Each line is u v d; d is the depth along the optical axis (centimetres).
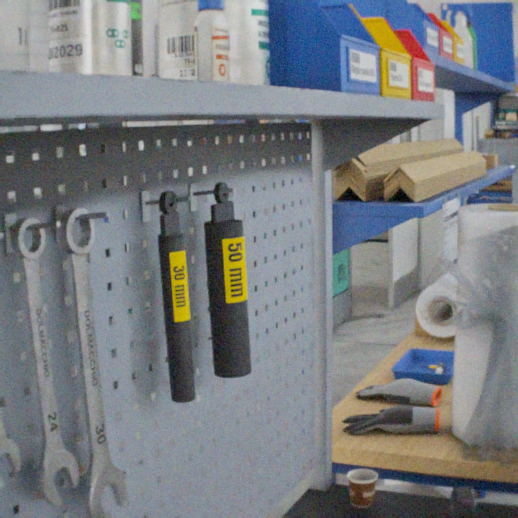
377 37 114.9
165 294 92.9
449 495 204.3
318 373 150.2
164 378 99.8
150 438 97.2
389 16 162.8
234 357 102.8
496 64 289.9
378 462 167.9
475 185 218.5
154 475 98.3
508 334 159.0
